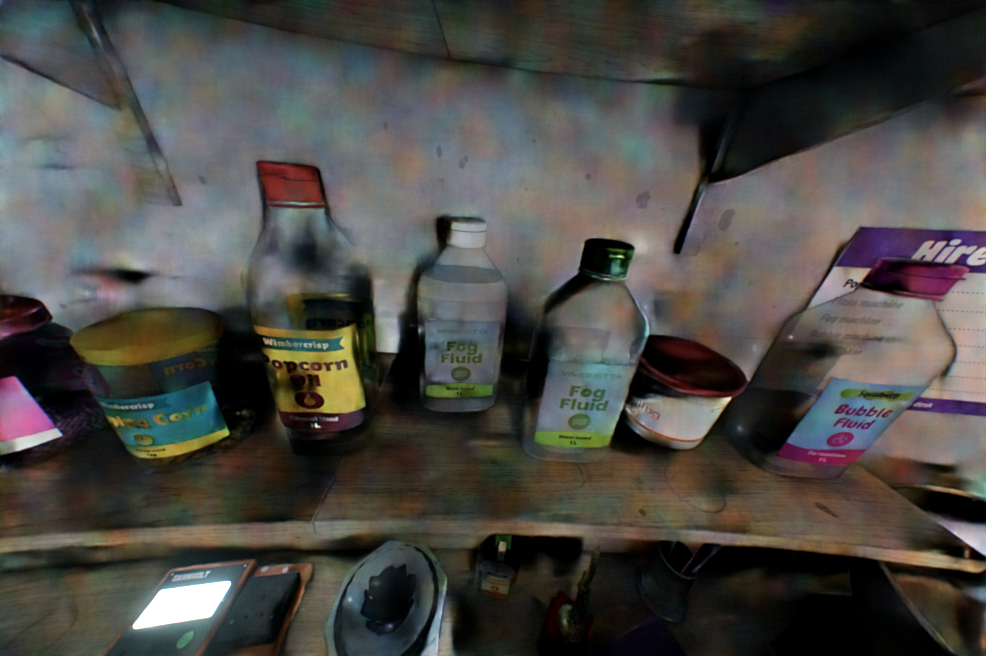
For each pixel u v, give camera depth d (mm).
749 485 344
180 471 304
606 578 711
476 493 302
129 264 437
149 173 377
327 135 373
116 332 267
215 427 305
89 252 429
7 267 437
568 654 565
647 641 470
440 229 424
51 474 298
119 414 270
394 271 449
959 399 581
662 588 651
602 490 318
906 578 586
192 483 294
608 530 290
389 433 359
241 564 634
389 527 278
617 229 431
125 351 251
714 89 365
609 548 750
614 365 284
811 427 326
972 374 557
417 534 703
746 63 290
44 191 398
